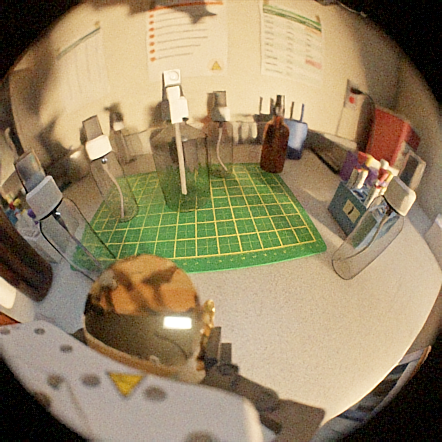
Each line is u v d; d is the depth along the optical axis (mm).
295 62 242
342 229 182
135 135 381
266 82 304
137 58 225
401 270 108
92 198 268
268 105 355
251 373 82
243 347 100
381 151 287
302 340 96
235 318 120
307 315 112
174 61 252
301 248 164
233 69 281
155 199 242
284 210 212
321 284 132
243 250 168
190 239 182
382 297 97
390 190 67
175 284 55
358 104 288
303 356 84
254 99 344
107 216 218
